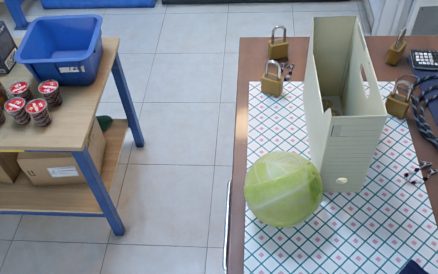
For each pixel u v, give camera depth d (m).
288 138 1.105
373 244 0.905
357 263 0.880
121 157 2.255
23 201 1.875
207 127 2.353
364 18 2.899
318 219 0.951
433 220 0.931
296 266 0.884
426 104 1.143
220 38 2.858
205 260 1.857
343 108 1.142
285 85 1.232
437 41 1.319
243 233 0.943
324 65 1.108
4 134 1.483
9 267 1.894
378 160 1.043
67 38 1.716
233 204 0.992
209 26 2.952
